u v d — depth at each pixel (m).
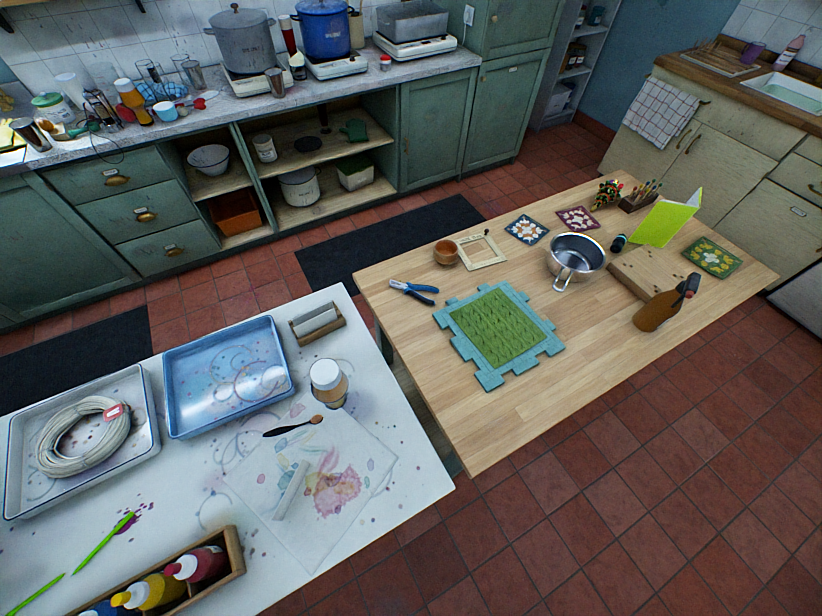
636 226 1.236
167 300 2.051
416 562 1.333
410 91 1.943
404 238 2.367
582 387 0.879
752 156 1.831
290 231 2.352
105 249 1.768
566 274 1.044
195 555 0.612
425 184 2.547
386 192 2.479
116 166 1.521
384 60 1.808
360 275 1.089
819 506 1.447
